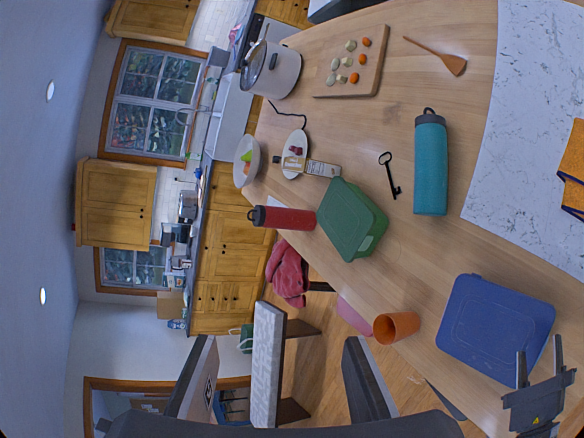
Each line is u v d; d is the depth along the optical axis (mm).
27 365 1054
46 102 1389
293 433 60
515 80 400
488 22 432
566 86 292
